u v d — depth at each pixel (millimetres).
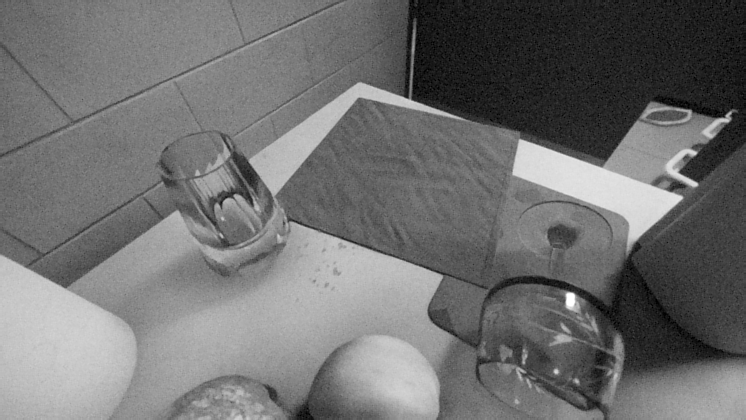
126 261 292
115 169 670
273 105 947
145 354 239
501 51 1263
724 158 1244
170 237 309
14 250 589
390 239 302
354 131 414
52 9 497
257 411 175
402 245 298
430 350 238
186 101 730
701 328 228
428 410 155
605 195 338
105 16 552
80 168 618
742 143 1183
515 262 285
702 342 240
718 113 1920
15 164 539
